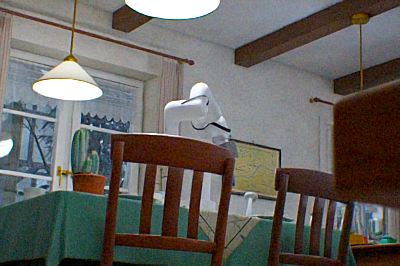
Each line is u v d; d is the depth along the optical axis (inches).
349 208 103.57
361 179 9.07
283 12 204.21
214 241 86.30
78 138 101.80
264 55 222.76
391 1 183.34
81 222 84.83
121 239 80.59
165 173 203.89
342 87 252.48
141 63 210.64
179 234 92.14
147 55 212.41
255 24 212.98
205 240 93.96
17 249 88.78
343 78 252.88
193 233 84.17
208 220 95.31
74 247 83.52
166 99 208.69
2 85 180.45
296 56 236.75
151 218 90.43
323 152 246.49
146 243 81.33
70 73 162.70
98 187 99.99
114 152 80.89
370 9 188.33
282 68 243.47
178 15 126.58
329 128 251.44
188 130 215.92
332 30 202.37
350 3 192.94
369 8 187.77
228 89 227.97
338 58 237.14
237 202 221.55
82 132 102.53
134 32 211.27
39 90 170.65
